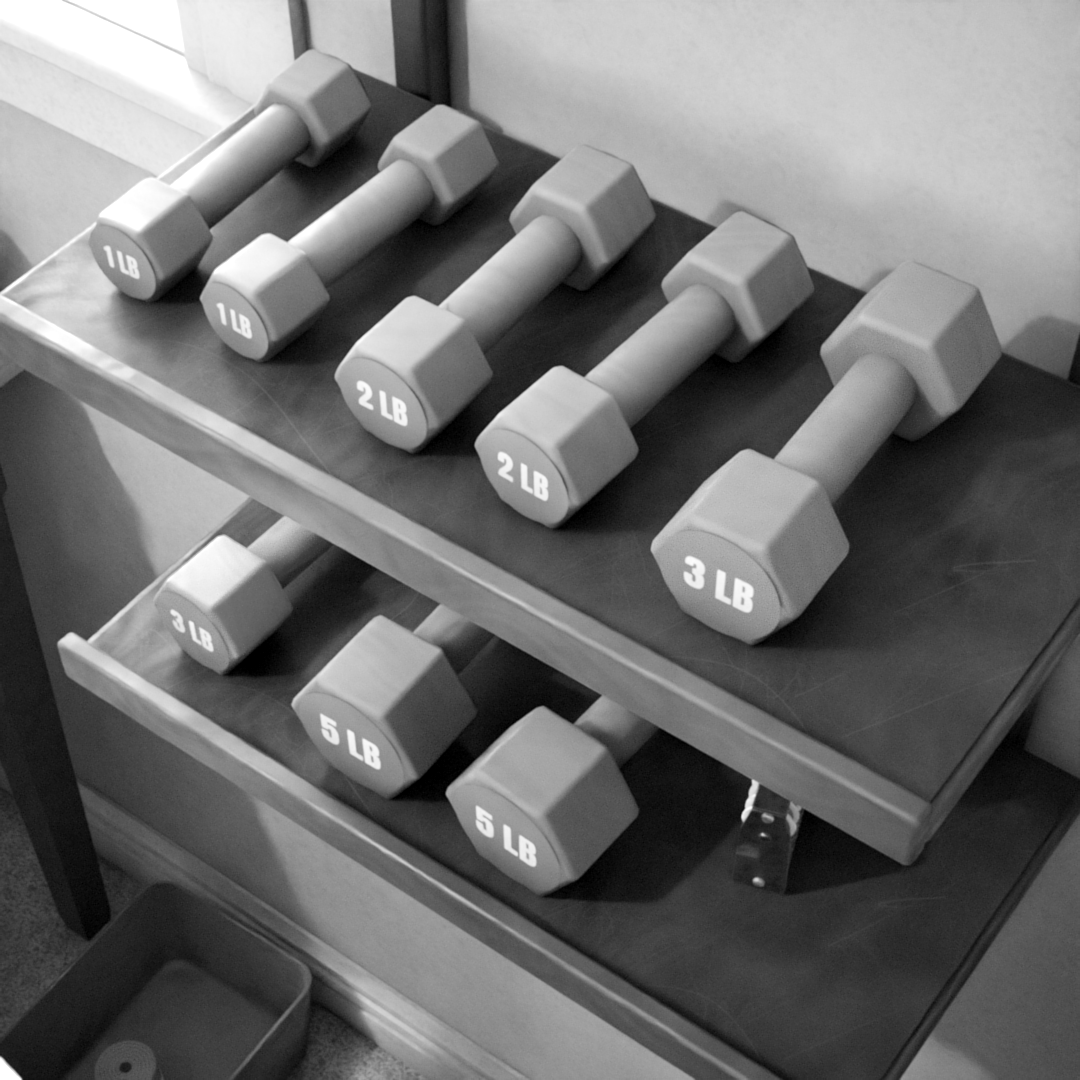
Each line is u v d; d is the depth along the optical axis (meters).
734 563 0.730
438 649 0.982
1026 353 0.888
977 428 0.833
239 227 0.928
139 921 1.857
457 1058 1.787
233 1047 1.865
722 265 0.831
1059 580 0.778
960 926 0.953
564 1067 1.678
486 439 0.788
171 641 1.078
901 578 0.780
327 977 1.848
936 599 0.773
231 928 1.830
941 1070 1.311
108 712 1.806
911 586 0.777
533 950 0.937
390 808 1.004
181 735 1.033
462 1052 1.774
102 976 1.839
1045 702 1.024
